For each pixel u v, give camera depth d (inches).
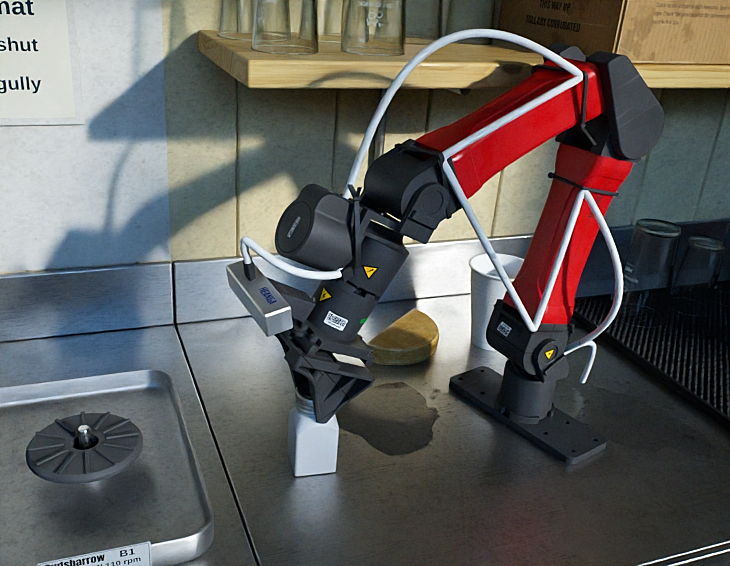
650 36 33.51
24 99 35.17
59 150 36.93
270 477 30.78
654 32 33.49
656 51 33.98
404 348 39.49
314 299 27.78
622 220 51.67
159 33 36.24
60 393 34.52
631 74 27.98
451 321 45.05
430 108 43.08
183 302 42.17
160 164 38.94
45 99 35.48
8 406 33.77
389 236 27.38
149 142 38.27
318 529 28.17
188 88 37.93
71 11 34.31
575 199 30.35
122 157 38.12
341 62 29.02
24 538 26.53
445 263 47.27
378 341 39.91
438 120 43.55
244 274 26.41
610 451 33.83
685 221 53.37
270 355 40.00
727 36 35.04
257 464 31.50
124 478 29.80
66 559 24.28
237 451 32.23
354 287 26.99
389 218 26.77
